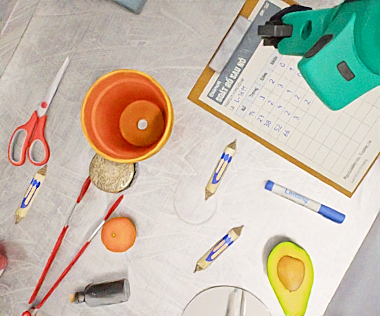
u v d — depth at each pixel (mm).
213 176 881
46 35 944
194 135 898
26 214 939
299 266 820
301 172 870
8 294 938
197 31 904
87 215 922
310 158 865
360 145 854
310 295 862
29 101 945
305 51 580
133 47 920
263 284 873
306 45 575
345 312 1716
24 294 934
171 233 899
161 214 903
